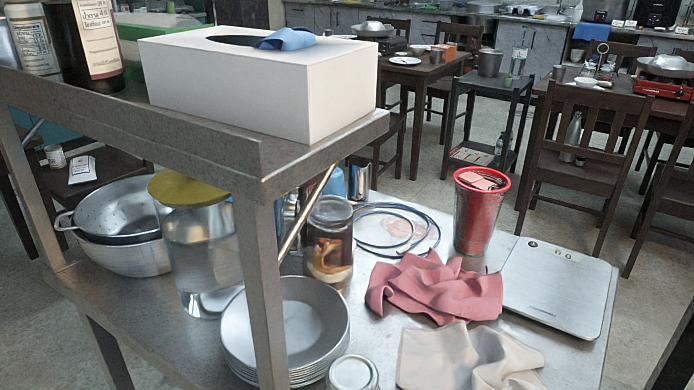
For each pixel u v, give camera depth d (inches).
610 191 77.84
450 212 101.70
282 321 17.07
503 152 103.59
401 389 22.14
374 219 36.42
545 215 100.98
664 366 32.84
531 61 166.98
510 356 21.91
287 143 15.02
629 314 72.81
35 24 19.94
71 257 31.10
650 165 106.33
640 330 69.59
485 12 173.61
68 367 61.96
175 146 14.44
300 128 14.74
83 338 66.82
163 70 17.29
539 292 27.64
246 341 22.95
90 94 16.30
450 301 25.73
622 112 70.50
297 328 23.95
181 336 25.01
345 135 15.88
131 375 61.13
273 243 15.13
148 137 15.18
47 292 75.76
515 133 147.67
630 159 72.99
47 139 121.82
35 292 75.67
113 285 28.73
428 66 104.11
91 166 76.51
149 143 15.30
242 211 14.07
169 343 24.53
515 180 116.61
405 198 107.26
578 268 29.81
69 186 73.68
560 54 160.30
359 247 32.93
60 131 124.26
